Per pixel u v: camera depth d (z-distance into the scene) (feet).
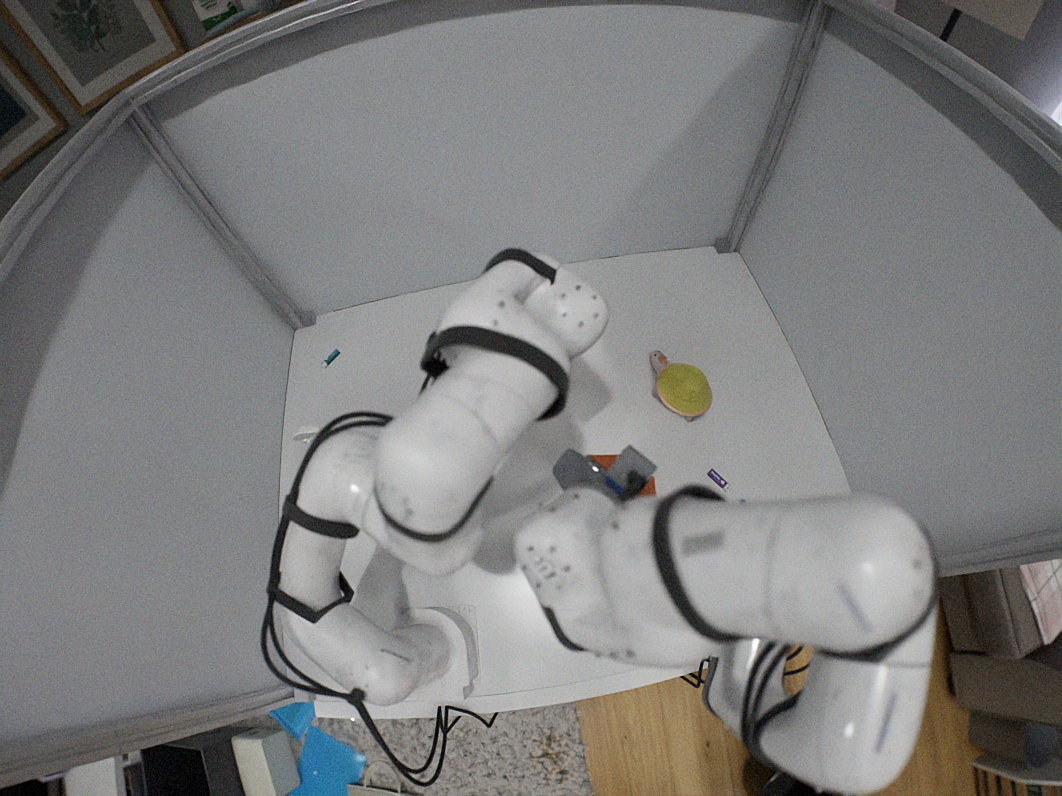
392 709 1.783
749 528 0.615
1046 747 1.838
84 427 1.020
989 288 1.016
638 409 2.441
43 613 0.683
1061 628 1.907
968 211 1.020
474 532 1.058
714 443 2.314
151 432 1.380
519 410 0.992
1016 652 2.073
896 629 0.423
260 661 1.684
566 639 0.988
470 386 0.937
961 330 1.197
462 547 1.023
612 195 2.453
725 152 2.200
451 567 1.028
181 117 1.346
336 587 1.325
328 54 1.360
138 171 1.301
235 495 1.904
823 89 1.549
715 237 2.913
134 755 2.341
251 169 1.752
